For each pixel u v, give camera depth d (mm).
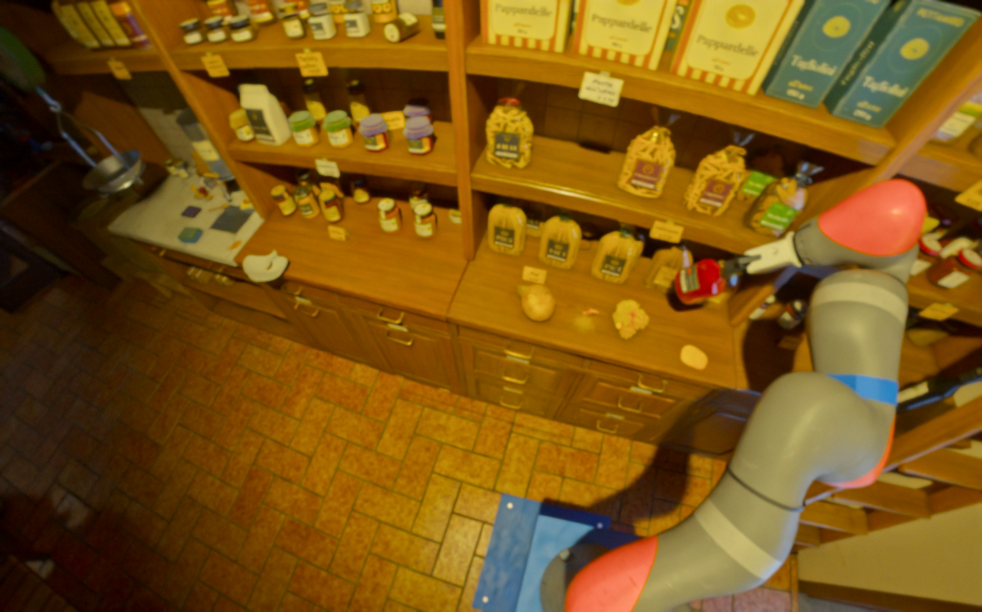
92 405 1820
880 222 452
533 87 895
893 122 516
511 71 651
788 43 499
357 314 1357
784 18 454
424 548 1500
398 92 1012
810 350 488
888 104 491
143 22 702
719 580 397
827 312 449
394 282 1155
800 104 556
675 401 1211
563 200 893
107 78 1173
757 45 500
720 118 593
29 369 1943
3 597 1109
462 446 1756
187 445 1717
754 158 776
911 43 415
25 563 1220
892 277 421
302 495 1610
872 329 402
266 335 2089
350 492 1627
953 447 839
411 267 1187
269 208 1335
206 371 1956
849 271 453
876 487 882
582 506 1591
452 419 1829
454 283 1150
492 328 1075
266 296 1740
